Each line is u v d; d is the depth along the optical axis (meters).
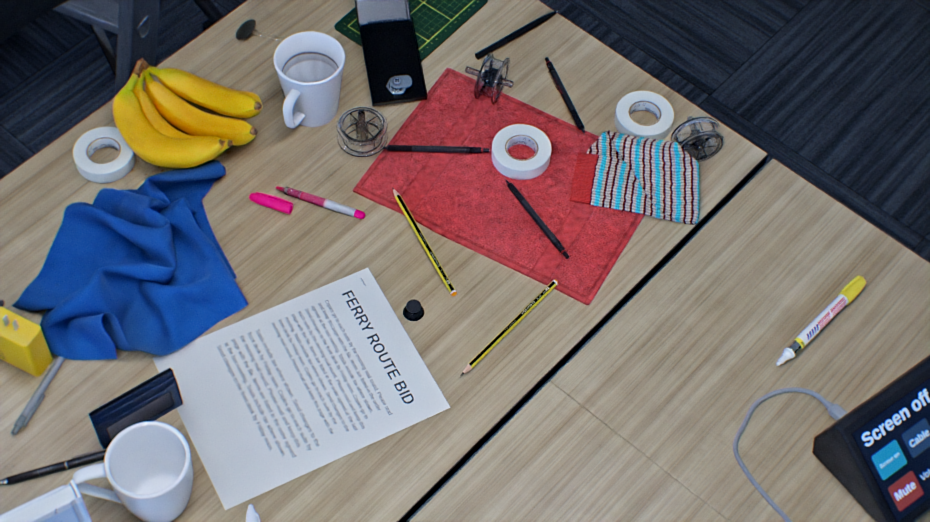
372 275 1.818
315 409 1.714
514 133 1.916
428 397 1.728
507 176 1.901
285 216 1.861
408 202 1.874
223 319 1.776
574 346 1.774
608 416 1.724
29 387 1.716
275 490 1.657
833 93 2.978
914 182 2.862
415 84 1.974
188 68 1.987
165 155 1.831
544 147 1.906
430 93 1.973
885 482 1.639
